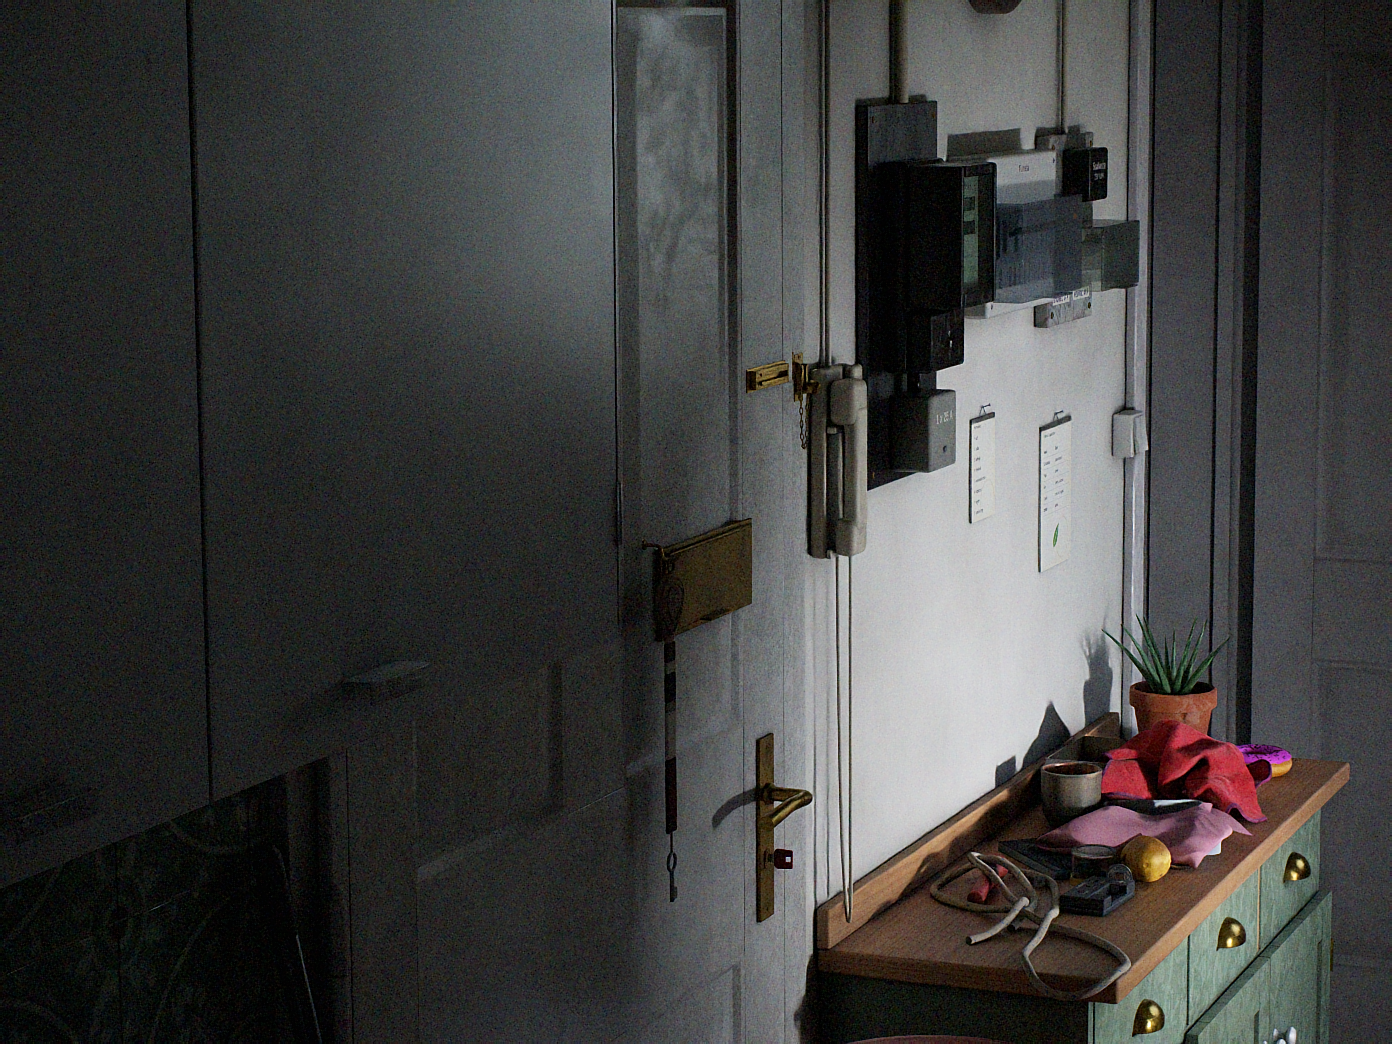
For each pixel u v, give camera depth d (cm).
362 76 222.7
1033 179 451.5
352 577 224.9
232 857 276.2
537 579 251.5
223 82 206.5
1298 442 595.1
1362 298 587.2
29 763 190.8
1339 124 585.4
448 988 306.9
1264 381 596.2
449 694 239.1
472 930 310.8
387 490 228.9
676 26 345.6
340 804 286.1
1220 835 445.7
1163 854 431.9
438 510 236.0
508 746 316.8
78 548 194.3
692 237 351.4
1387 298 585.4
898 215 409.2
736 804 369.9
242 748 212.7
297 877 283.1
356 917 289.8
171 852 267.4
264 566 214.1
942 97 433.0
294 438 216.8
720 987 370.5
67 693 194.0
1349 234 586.7
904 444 415.6
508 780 317.1
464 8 235.8
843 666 409.5
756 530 371.2
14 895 247.4
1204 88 598.2
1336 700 599.2
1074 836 446.0
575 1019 333.1
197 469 206.0
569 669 327.7
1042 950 403.5
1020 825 466.9
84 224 193.2
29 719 190.6
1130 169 514.5
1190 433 608.0
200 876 271.7
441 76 233.1
